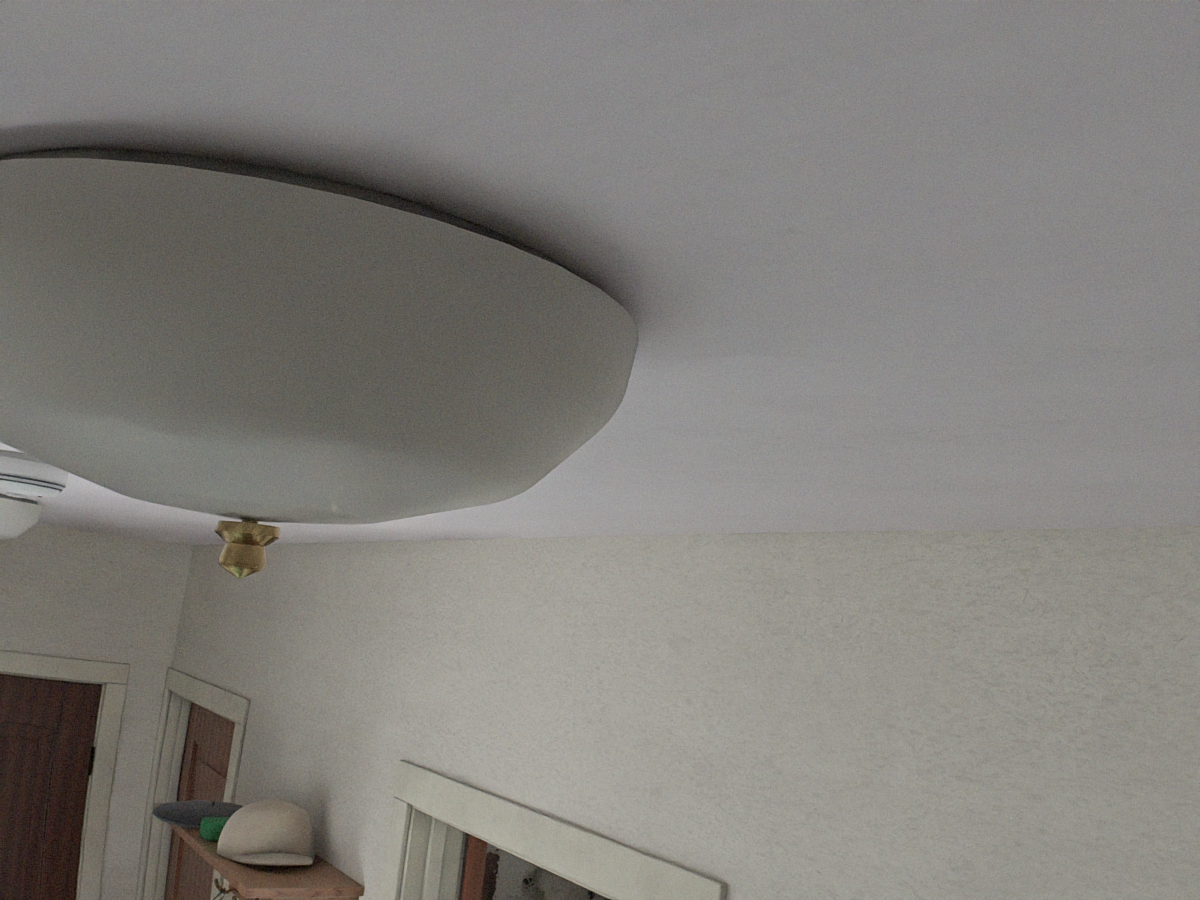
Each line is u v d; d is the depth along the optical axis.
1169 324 0.394
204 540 3.160
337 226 0.318
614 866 1.411
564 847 1.511
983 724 1.024
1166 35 0.216
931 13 0.217
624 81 0.255
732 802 1.277
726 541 1.389
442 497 0.407
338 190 0.331
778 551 1.306
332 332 0.322
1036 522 0.976
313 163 0.323
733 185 0.308
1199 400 0.496
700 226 0.341
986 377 0.492
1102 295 0.370
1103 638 0.946
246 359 0.321
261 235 0.311
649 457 0.823
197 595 3.474
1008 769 0.992
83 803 3.341
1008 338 0.429
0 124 0.314
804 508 1.046
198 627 3.382
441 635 1.996
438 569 2.069
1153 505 0.814
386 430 0.349
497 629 1.829
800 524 1.195
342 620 2.409
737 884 1.241
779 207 0.320
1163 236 0.316
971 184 0.293
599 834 1.473
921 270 0.362
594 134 0.284
